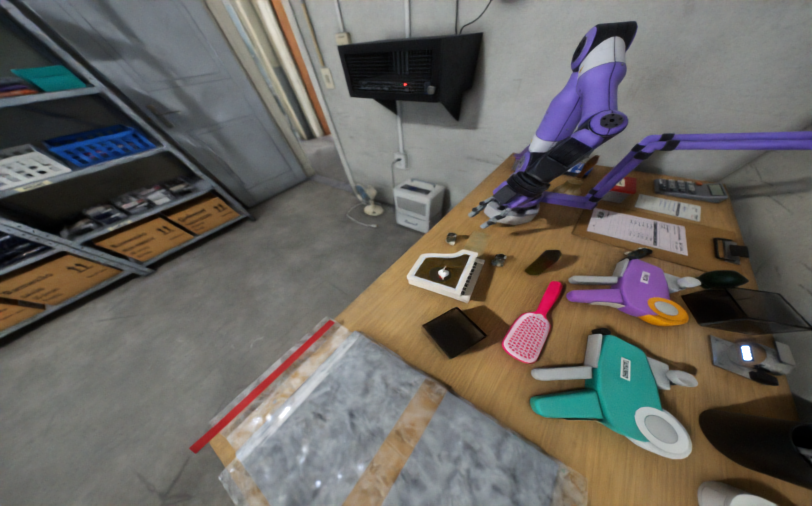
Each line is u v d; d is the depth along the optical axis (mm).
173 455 888
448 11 780
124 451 907
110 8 1092
